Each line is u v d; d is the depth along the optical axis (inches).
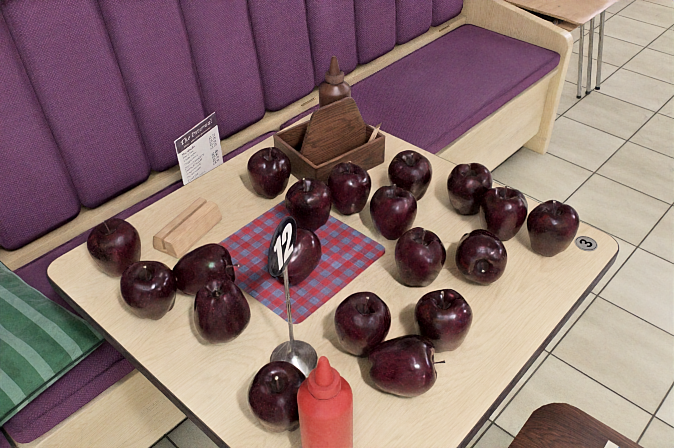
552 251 40.06
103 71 57.03
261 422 30.32
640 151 100.67
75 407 47.81
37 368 44.73
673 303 76.37
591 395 66.78
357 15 80.10
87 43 54.82
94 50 55.56
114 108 59.27
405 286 39.30
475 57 87.28
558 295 38.57
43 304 48.74
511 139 91.77
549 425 44.72
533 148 100.77
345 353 35.47
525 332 36.44
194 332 36.74
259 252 41.65
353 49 80.78
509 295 38.62
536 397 66.68
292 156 46.80
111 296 38.97
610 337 72.58
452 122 74.97
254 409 29.96
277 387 30.36
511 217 39.98
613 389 67.31
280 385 30.56
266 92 73.40
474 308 37.87
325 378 25.96
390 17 83.31
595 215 88.93
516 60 86.30
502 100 80.56
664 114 109.00
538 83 87.45
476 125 79.43
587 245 41.83
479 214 41.68
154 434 58.87
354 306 33.60
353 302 33.85
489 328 36.69
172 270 37.73
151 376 34.55
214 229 43.59
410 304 38.17
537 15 93.63
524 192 93.08
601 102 112.30
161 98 62.93
